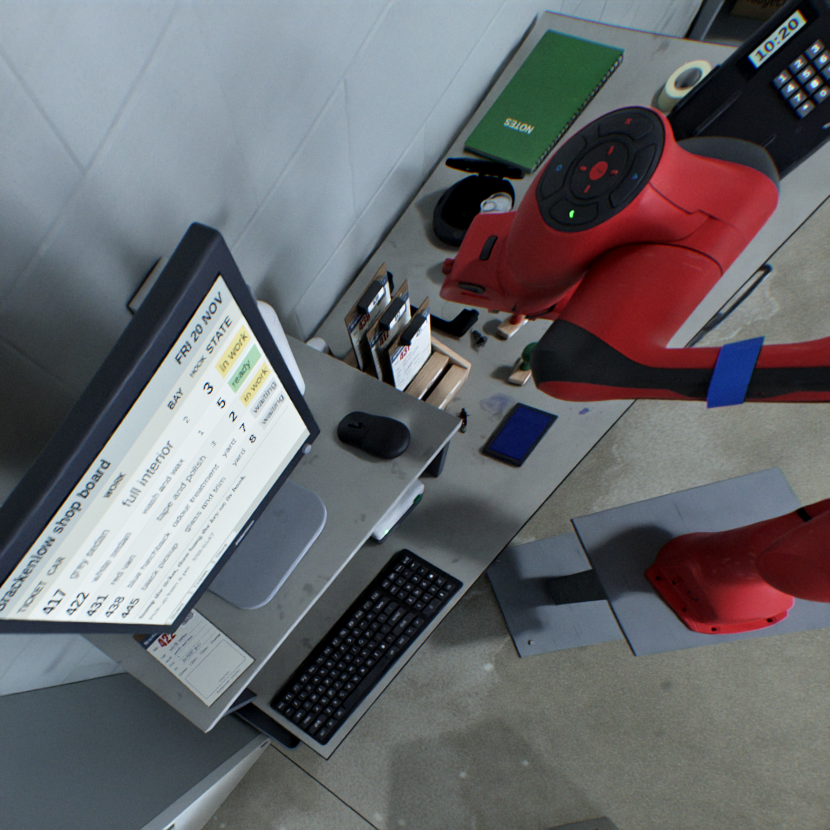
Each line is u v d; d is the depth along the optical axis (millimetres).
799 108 809
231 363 380
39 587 358
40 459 317
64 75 461
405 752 1700
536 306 512
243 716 1506
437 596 842
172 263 313
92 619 435
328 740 858
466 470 880
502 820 1608
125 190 546
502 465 867
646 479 1649
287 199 730
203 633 695
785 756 1480
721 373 379
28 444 638
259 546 680
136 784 953
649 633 929
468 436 888
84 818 805
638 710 1565
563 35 936
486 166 898
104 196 533
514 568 1689
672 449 1646
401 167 902
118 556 410
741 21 1656
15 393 582
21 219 489
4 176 463
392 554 890
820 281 1632
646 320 402
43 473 315
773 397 384
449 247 946
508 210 792
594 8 1120
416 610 852
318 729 863
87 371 637
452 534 870
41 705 1017
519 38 966
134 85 504
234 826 1803
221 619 695
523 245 412
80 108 480
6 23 421
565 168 367
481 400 892
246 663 674
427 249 955
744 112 813
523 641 1651
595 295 414
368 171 837
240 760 1289
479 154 954
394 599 861
